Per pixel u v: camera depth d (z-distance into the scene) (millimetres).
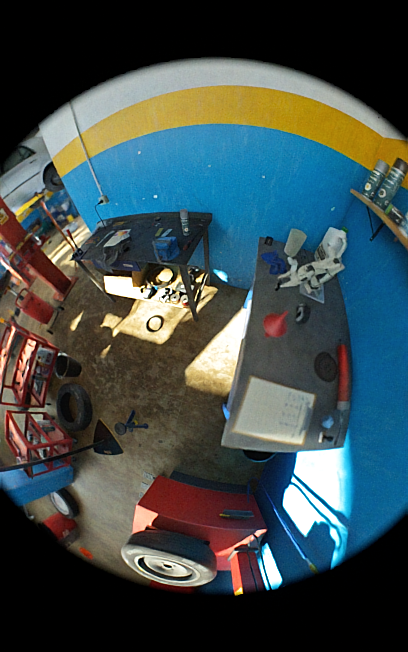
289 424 453
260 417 470
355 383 485
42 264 1188
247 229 1048
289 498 477
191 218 1025
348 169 339
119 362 1399
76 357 1390
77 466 811
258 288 702
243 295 1739
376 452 214
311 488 397
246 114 262
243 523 415
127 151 484
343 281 712
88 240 995
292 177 565
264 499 679
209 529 364
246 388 517
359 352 513
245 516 443
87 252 918
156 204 954
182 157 577
